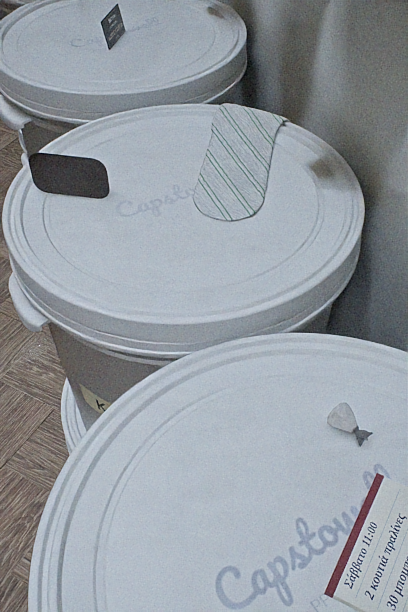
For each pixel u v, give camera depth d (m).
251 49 1.202
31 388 1.596
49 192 0.807
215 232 0.756
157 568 0.488
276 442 0.563
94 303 0.676
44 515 0.510
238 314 0.657
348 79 0.842
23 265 0.709
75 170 0.776
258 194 0.800
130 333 0.669
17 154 2.298
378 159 0.805
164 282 0.700
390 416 0.580
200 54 1.067
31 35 1.119
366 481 0.537
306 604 0.470
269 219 0.772
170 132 0.905
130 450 0.558
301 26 0.957
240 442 0.563
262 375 0.613
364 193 0.861
